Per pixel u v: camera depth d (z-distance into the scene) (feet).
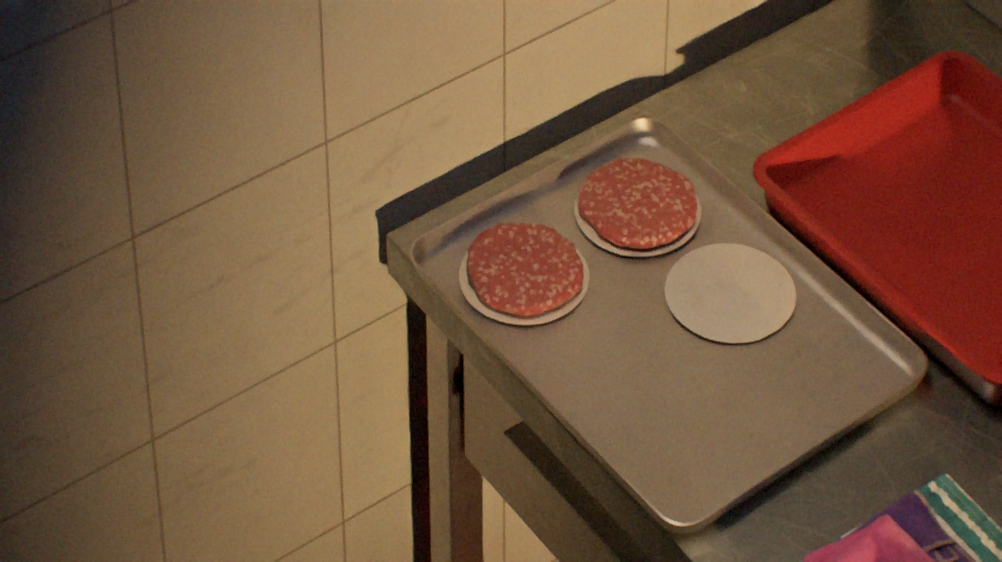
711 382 7.378
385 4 7.493
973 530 6.967
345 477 8.321
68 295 7.235
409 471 8.508
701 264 7.722
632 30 8.217
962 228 7.848
